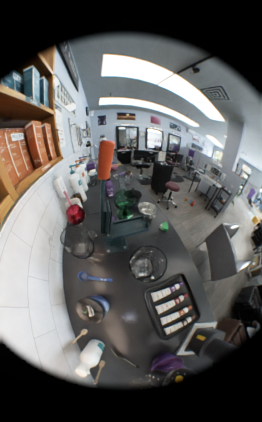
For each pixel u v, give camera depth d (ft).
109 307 0.609
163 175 5.925
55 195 1.256
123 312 0.558
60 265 0.914
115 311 0.568
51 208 1.092
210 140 9.291
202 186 7.661
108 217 0.754
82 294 0.704
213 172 4.934
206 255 3.169
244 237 2.590
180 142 11.338
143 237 1.358
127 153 11.506
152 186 7.484
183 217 5.381
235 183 3.118
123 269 1.011
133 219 1.172
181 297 0.549
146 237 1.355
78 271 0.947
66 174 1.787
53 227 1.061
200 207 6.065
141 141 10.911
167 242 1.259
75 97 1.076
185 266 0.925
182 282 0.701
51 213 1.074
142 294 0.741
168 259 1.058
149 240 1.313
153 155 12.985
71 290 0.713
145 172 11.092
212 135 6.046
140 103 4.529
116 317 0.497
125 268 1.021
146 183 8.693
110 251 1.180
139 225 1.107
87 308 0.423
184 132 9.676
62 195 1.394
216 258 1.823
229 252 1.254
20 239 0.383
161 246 1.222
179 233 4.526
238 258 1.833
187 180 10.051
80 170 1.923
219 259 1.632
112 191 2.015
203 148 12.257
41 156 0.459
